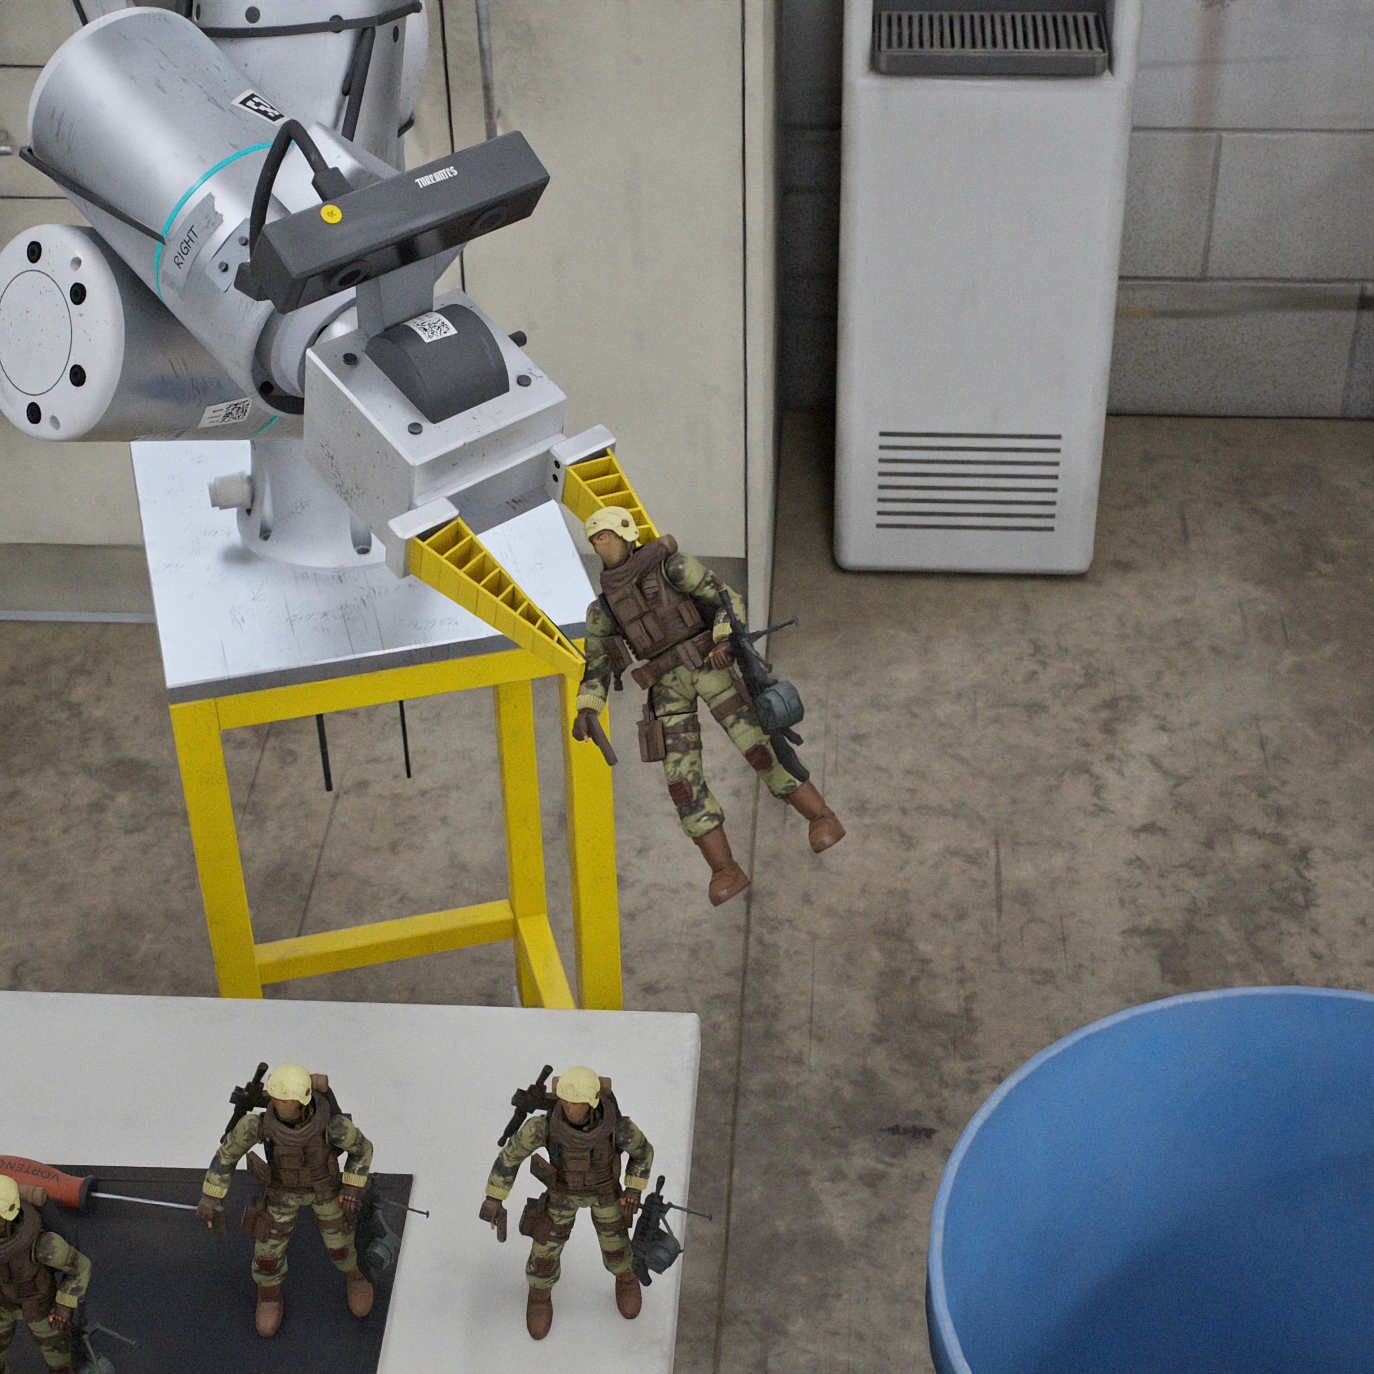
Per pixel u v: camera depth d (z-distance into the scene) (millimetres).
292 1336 1218
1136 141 3116
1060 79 2655
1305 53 3035
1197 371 3300
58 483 2824
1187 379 3308
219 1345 1214
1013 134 2690
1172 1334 1790
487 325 1065
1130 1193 1703
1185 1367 1810
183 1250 1262
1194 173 3136
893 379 2877
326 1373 1199
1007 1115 1575
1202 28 3025
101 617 3009
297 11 1195
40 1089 1359
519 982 2321
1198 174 3136
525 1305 1234
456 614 1698
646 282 2625
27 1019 1403
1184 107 3086
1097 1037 1610
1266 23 3016
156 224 1094
